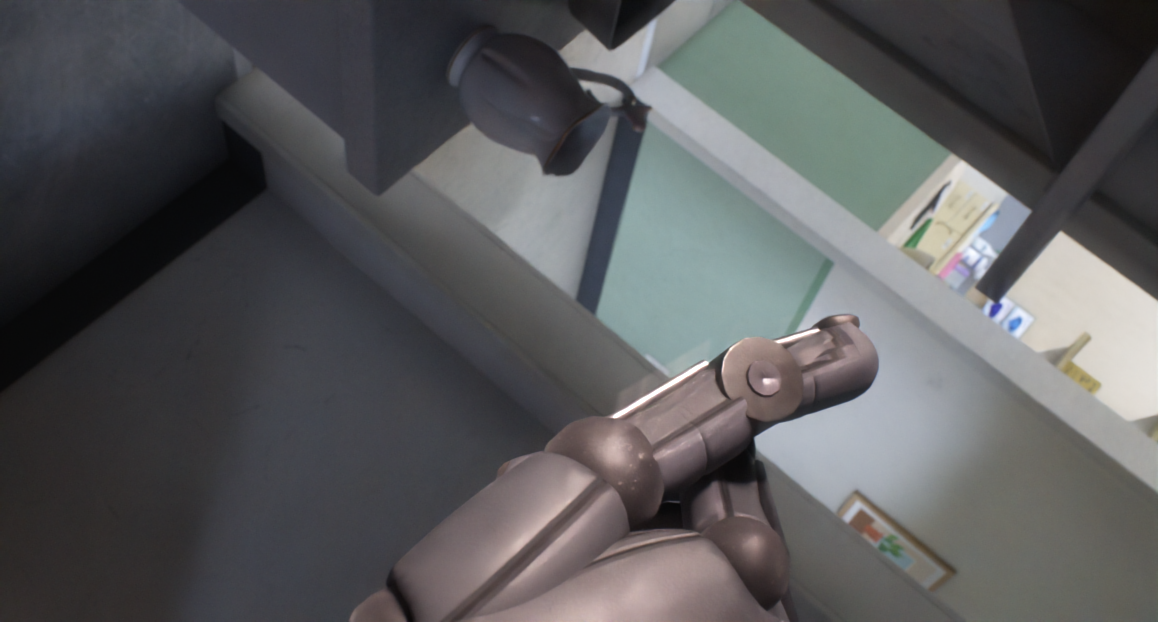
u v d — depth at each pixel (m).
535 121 0.928
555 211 4.348
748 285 4.352
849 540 2.130
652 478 0.192
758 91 4.176
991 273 0.997
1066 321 8.344
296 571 2.220
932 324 3.812
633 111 0.971
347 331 2.440
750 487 0.210
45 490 2.240
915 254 4.226
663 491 0.196
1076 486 3.861
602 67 3.818
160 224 2.496
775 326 4.404
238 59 2.382
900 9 1.161
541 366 2.218
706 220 4.268
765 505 0.209
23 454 2.266
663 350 5.061
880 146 4.124
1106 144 0.842
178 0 1.053
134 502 2.247
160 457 2.289
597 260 4.935
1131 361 8.256
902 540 4.728
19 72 1.972
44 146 2.128
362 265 2.489
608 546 0.183
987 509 4.260
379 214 2.324
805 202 3.950
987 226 8.247
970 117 1.169
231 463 2.297
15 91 1.992
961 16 1.112
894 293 3.838
